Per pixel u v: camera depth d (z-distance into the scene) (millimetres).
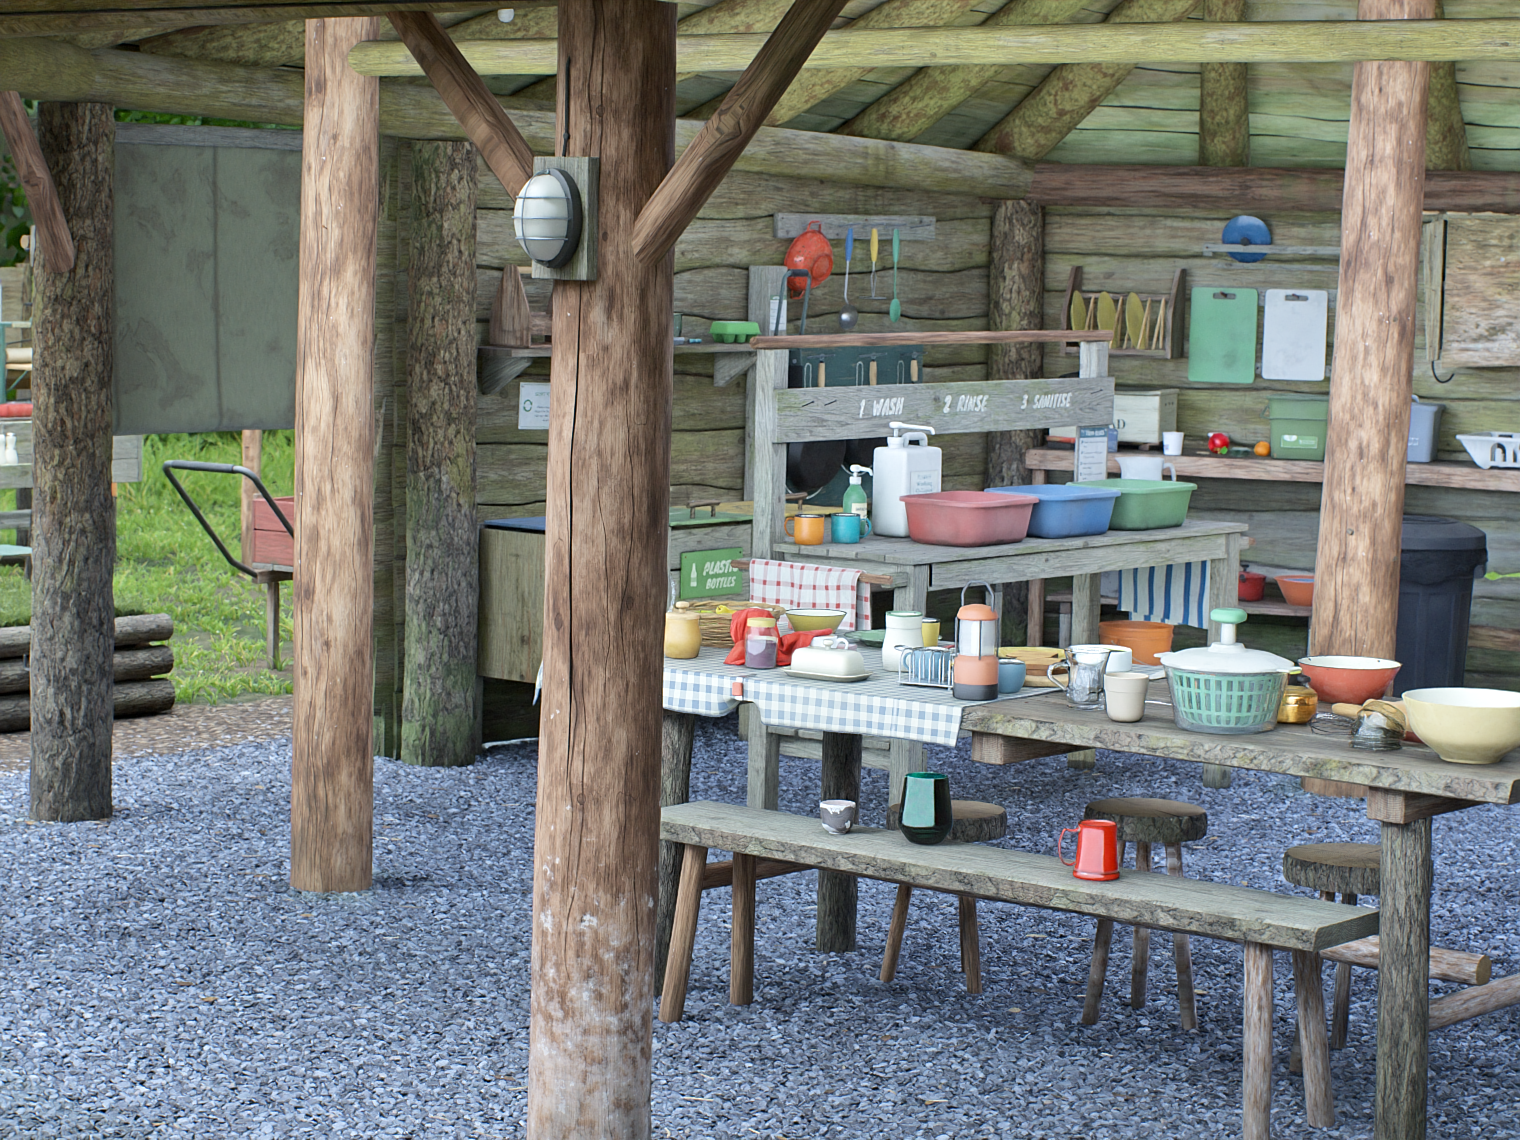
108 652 9738
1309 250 12765
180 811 9948
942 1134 6625
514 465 11245
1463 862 9571
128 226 10043
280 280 10499
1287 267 12815
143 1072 6943
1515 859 9626
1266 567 12990
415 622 10793
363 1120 6637
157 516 18679
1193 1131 6676
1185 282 12975
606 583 6012
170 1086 6863
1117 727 6811
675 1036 7374
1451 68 12056
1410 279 10493
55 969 7879
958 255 12965
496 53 8287
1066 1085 7018
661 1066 7082
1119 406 12829
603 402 5978
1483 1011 6741
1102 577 12807
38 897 8666
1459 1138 6663
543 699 6103
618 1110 6117
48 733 9702
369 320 8729
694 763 10998
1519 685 12692
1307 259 12834
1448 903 8999
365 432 8745
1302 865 7130
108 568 9719
